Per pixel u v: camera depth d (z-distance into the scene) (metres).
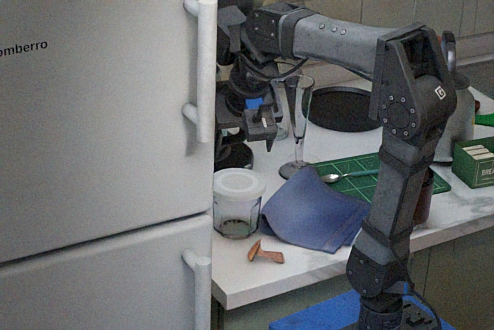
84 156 1.248
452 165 1.873
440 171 1.880
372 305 1.362
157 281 1.399
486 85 2.243
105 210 1.301
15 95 1.163
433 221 1.721
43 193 1.242
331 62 1.283
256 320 1.631
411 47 1.236
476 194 1.807
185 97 1.284
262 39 1.352
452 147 1.877
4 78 1.146
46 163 1.225
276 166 1.877
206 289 1.367
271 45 1.344
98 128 1.240
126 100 1.242
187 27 1.238
